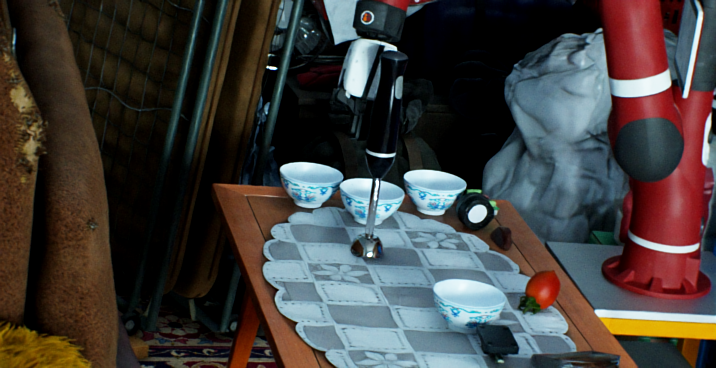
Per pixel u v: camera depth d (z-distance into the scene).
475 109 4.831
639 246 3.904
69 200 2.572
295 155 4.893
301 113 4.861
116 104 4.562
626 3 3.568
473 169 4.845
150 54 4.452
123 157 4.547
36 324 2.613
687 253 3.897
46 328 2.602
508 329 3.326
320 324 3.337
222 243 4.455
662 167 3.663
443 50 4.982
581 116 4.466
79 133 2.692
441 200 3.897
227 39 4.277
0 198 2.516
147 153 4.451
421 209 3.940
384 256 3.688
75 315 2.590
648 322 3.806
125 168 4.525
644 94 3.608
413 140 4.707
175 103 4.280
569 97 4.468
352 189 3.877
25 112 2.504
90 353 2.611
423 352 3.284
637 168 3.668
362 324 3.370
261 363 4.421
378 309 3.433
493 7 4.976
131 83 4.510
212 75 4.296
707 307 3.860
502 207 4.036
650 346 4.129
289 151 4.921
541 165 4.499
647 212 3.884
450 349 3.314
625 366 3.345
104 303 2.635
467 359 3.280
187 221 4.384
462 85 4.839
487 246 3.796
